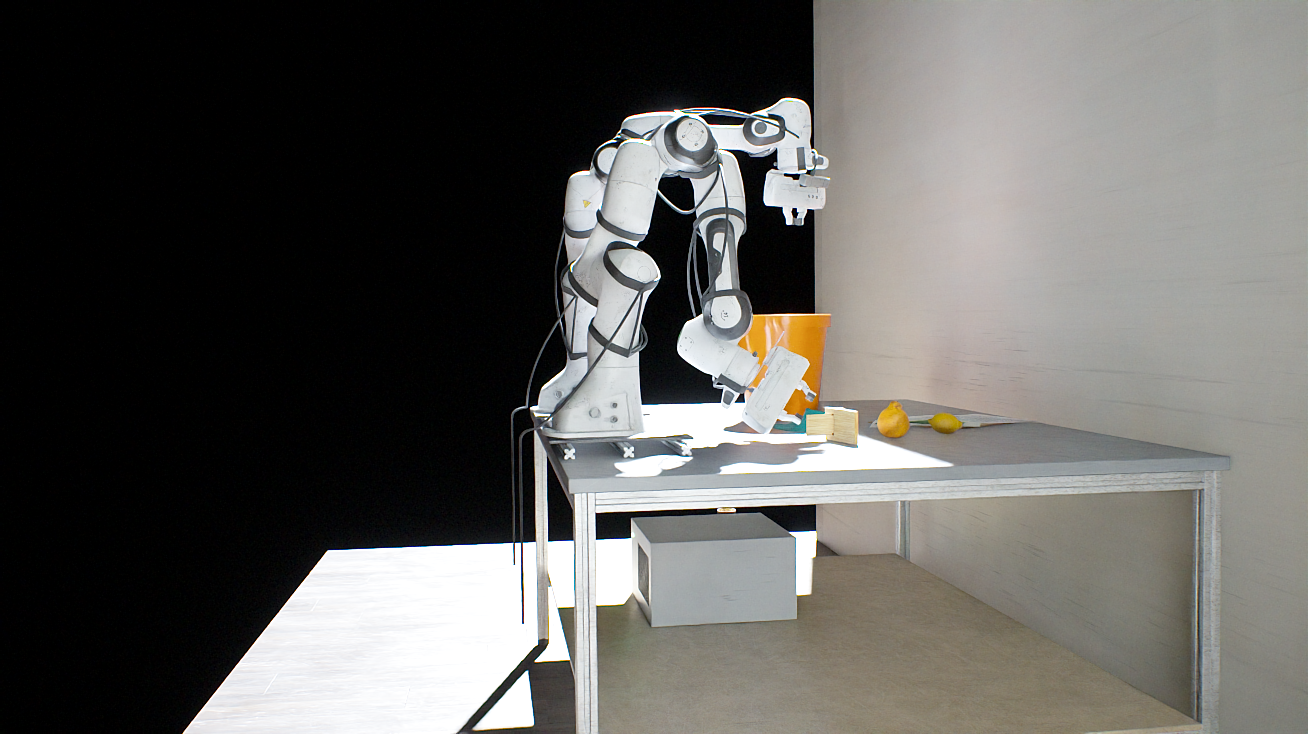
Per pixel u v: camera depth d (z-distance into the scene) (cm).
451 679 313.5
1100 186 260.9
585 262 238.0
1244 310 210.7
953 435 250.4
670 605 281.2
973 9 329.6
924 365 373.2
